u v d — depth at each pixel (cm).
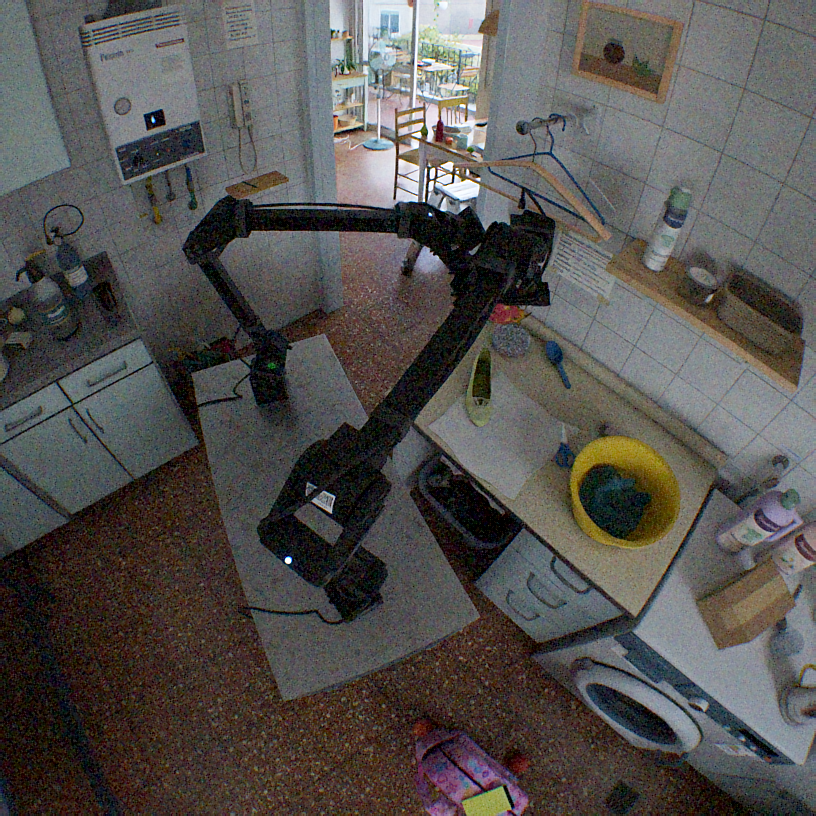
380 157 472.6
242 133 179.3
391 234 347.1
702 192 78.9
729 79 62.6
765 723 48.0
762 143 63.2
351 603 69.7
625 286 106.7
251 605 73.8
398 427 42.2
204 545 161.8
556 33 87.7
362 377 237.2
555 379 124.6
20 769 74.5
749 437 89.1
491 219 135.7
